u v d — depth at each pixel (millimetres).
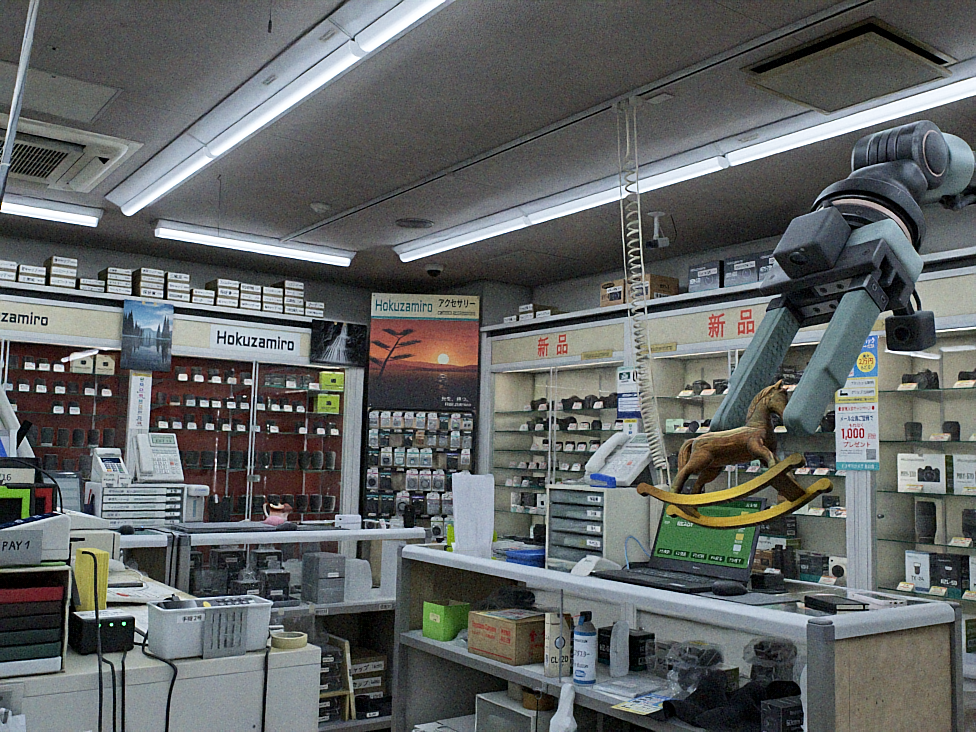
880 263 531
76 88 3313
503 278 6627
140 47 2964
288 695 1588
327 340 6385
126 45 2952
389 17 2585
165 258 6254
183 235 5291
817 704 2051
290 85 3111
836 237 552
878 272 538
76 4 2686
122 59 3060
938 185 612
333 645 4228
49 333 5394
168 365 5744
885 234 538
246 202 4785
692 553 2770
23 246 5759
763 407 516
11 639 1366
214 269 6458
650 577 2632
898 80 2935
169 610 1494
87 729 1400
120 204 4746
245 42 2906
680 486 521
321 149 3914
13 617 1373
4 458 1604
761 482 476
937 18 2626
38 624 1391
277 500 6222
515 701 3060
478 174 4199
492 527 3421
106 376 5965
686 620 4924
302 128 3666
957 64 2904
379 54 2966
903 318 611
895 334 618
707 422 5084
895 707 2218
